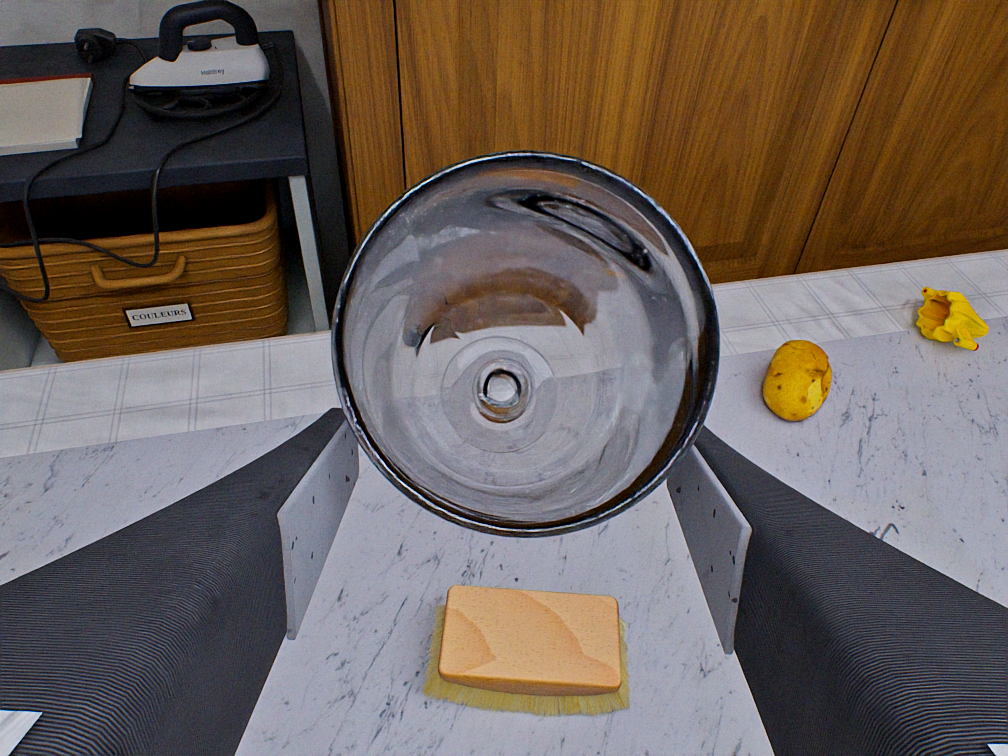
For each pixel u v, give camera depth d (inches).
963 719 2.13
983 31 38.35
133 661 2.30
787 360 29.88
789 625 2.92
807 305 35.93
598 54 34.33
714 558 3.85
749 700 22.37
